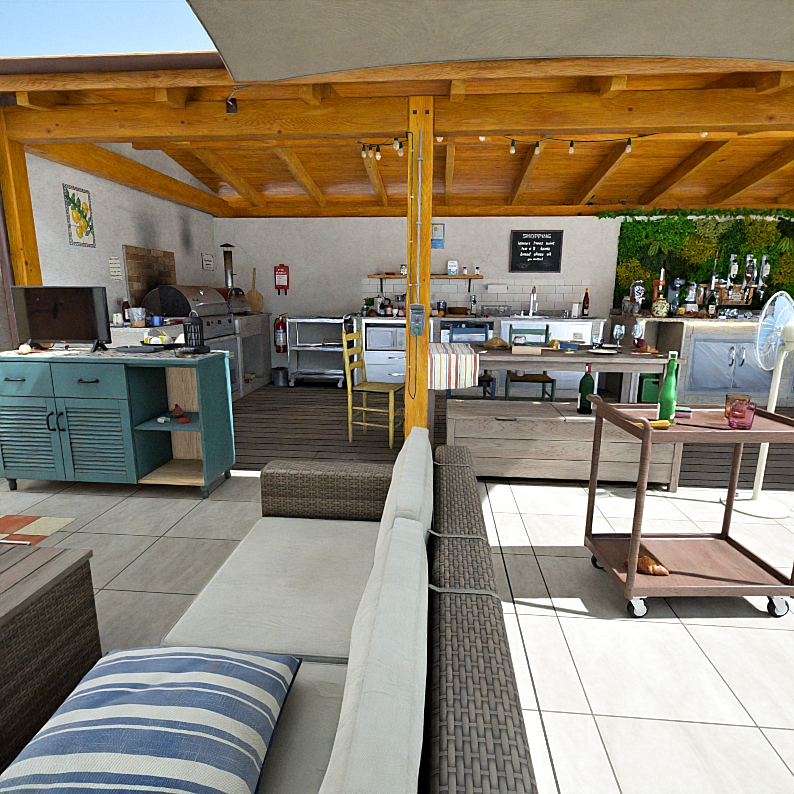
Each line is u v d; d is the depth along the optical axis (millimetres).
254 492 3022
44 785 699
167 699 822
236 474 3315
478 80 3046
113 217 4443
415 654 655
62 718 805
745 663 1653
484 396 4752
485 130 2857
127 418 2814
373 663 602
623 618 1877
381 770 473
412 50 2316
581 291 6163
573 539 2476
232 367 5432
